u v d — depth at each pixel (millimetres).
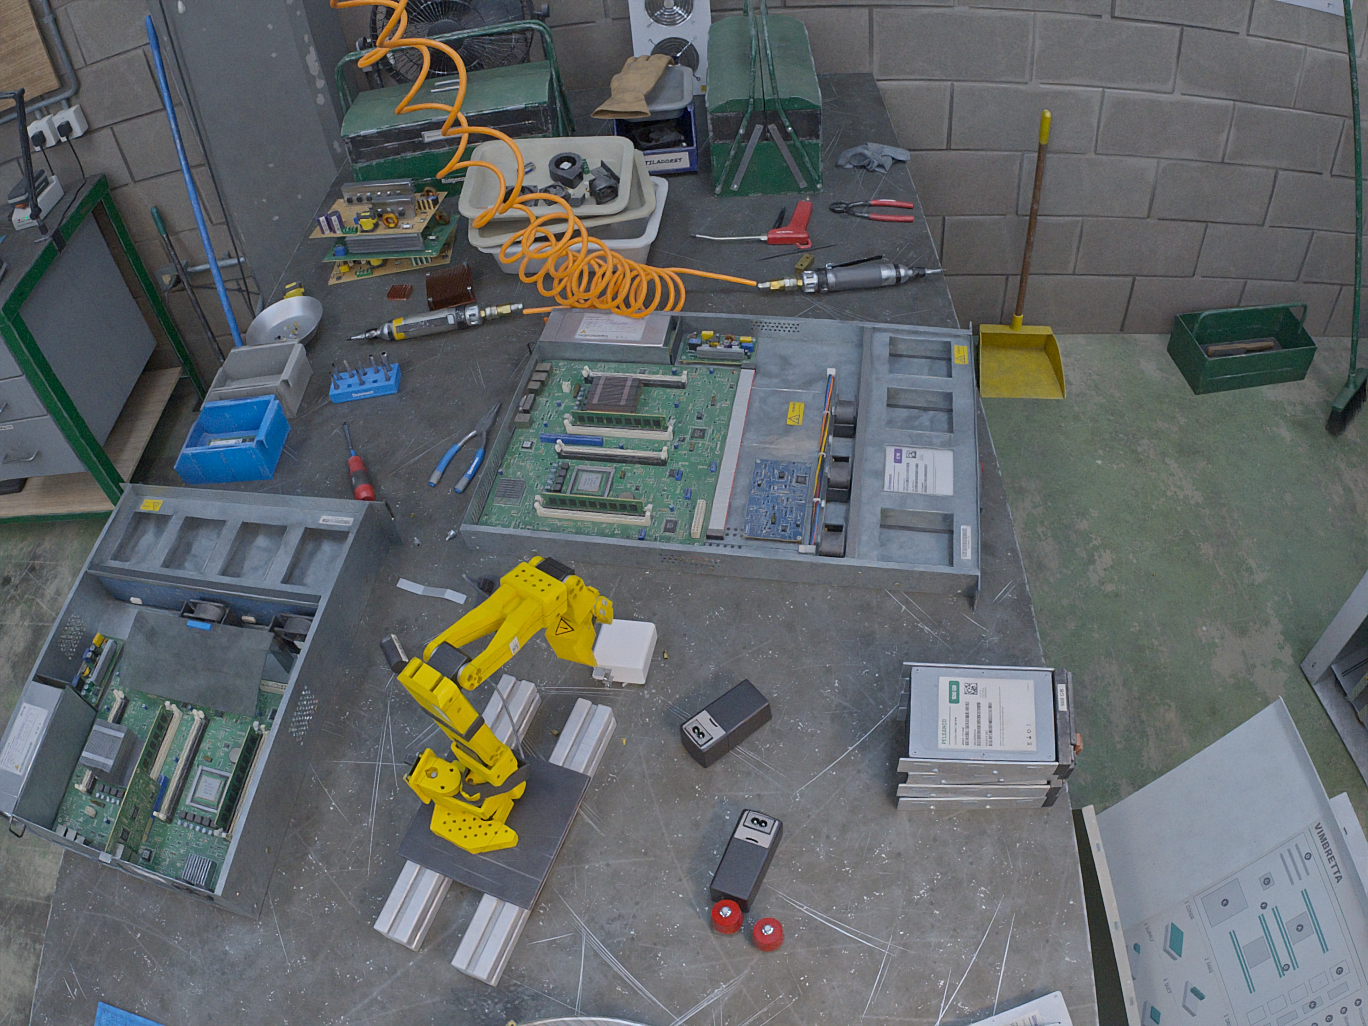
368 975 871
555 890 927
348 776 1029
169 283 2436
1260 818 1128
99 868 952
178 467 1337
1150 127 2101
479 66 1954
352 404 1443
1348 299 2445
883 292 1492
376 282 1655
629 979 858
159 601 1195
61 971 857
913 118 2156
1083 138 2153
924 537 1173
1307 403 2392
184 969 870
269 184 2067
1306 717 1782
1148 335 2628
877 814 949
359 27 1968
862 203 1652
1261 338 2582
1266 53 1876
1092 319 2607
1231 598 2016
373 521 1200
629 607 1151
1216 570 2072
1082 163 2213
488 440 1358
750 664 1084
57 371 2103
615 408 1327
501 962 862
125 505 1256
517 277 1610
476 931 862
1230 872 1130
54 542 2516
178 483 2616
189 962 876
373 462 1354
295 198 2103
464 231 1730
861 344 1414
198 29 1728
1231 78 1952
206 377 2838
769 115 1577
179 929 903
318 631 1069
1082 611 2052
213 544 1238
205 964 875
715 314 1423
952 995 810
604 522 1228
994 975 817
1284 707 1147
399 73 1869
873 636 1091
